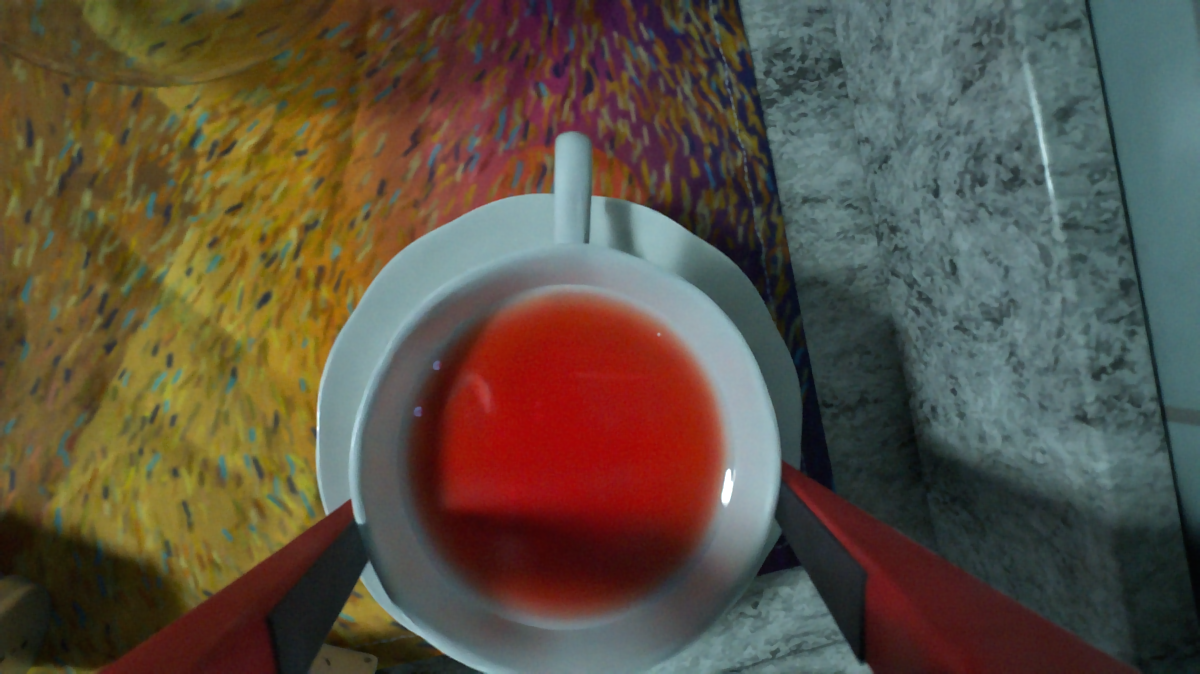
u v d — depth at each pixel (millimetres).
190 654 97
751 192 220
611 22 216
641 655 154
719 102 219
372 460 150
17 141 201
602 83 216
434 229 212
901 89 192
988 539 196
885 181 211
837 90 223
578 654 157
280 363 208
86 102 202
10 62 200
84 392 203
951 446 205
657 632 157
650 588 167
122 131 203
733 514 163
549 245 149
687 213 219
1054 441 161
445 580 161
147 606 206
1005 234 162
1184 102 134
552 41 214
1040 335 158
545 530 166
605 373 167
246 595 114
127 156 203
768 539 202
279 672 110
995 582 197
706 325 156
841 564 119
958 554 214
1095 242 146
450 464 164
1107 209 147
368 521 147
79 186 202
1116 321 147
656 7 217
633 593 167
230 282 207
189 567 207
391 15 210
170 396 205
